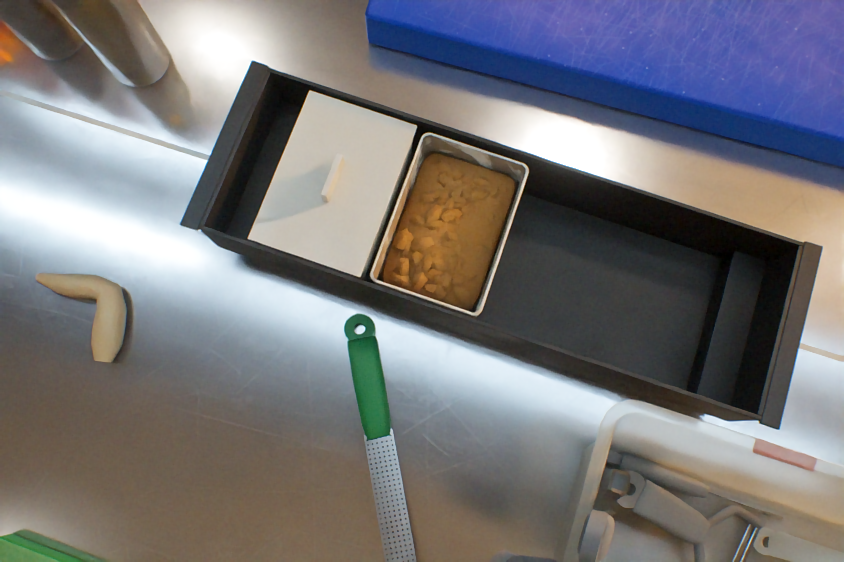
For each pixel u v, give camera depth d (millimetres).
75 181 672
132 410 628
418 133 622
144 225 664
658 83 645
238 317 646
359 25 710
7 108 687
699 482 596
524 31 655
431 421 629
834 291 658
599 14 659
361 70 699
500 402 633
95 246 659
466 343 644
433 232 605
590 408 633
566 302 649
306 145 596
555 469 621
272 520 610
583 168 680
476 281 596
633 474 570
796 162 684
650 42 654
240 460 620
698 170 681
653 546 609
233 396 631
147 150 679
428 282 598
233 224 632
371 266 642
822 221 672
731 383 607
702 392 605
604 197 618
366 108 608
